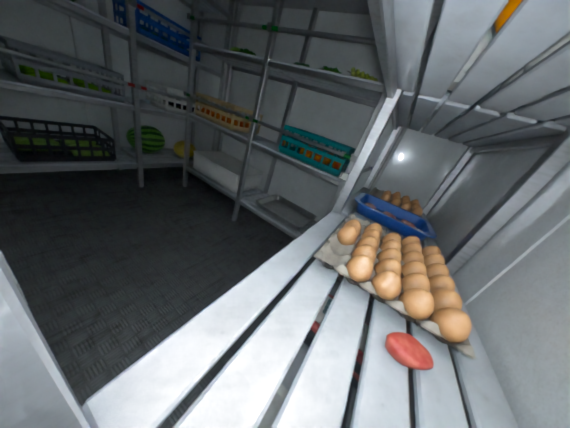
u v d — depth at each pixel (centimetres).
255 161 161.0
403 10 21.3
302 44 118.0
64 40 106.8
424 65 91.5
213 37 151.6
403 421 18.2
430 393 21.2
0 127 97.5
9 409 7.2
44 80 88.6
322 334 23.4
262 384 17.3
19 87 82.2
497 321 32.0
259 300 24.9
